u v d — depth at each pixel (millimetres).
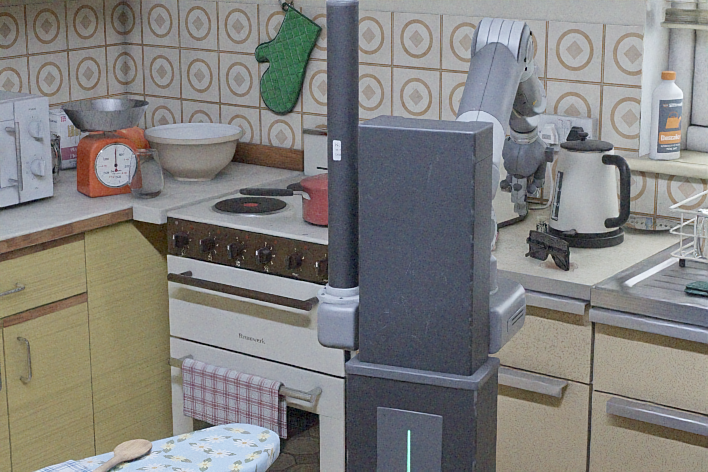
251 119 3991
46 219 3342
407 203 2163
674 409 2740
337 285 2309
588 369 2836
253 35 3925
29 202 3525
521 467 2981
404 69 3647
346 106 2235
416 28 3600
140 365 3643
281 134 3936
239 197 3553
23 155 3438
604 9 3287
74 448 3488
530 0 3397
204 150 3697
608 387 2817
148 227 3595
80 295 3429
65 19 4021
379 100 3714
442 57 3571
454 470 2218
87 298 3455
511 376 2909
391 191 2169
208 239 3348
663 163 3234
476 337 2198
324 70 3802
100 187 3573
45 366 3369
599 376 2824
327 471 3280
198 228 3379
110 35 4175
